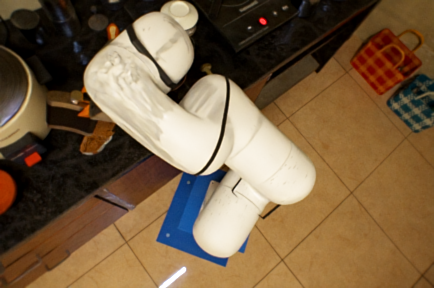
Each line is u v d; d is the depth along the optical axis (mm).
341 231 1639
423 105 1732
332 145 1797
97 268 1412
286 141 338
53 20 772
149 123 264
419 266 1640
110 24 848
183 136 270
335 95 1911
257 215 413
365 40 2060
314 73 1941
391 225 1691
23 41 819
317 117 1842
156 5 919
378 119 1903
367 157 1806
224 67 884
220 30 849
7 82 591
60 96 475
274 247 1562
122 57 258
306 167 340
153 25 275
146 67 267
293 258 1558
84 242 1319
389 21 1839
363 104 1921
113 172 744
